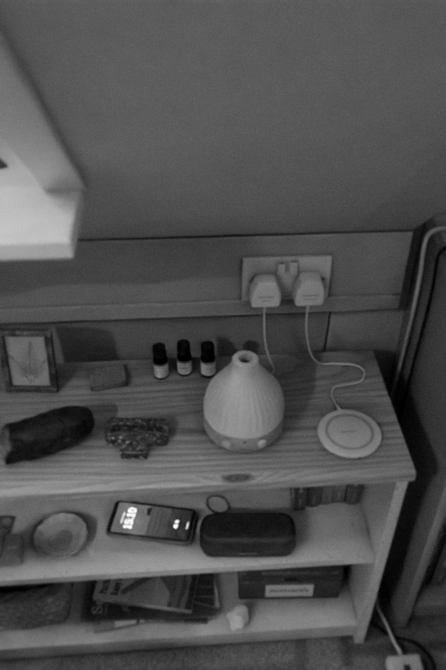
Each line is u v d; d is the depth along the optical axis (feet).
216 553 3.919
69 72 1.613
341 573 4.453
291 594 4.607
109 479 3.376
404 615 4.613
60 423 3.426
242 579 4.472
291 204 3.004
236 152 2.257
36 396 3.821
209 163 2.363
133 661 4.528
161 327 4.245
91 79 1.656
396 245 3.736
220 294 3.861
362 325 4.359
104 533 4.095
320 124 2.030
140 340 4.300
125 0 1.314
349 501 4.257
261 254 3.708
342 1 1.351
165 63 1.588
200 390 3.873
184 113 1.898
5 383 3.800
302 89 1.769
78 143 2.105
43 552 3.930
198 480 3.378
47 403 3.779
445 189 2.858
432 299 3.782
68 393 3.842
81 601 4.615
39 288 3.742
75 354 4.334
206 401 3.475
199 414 3.727
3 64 1.493
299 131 2.082
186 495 4.318
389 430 3.651
